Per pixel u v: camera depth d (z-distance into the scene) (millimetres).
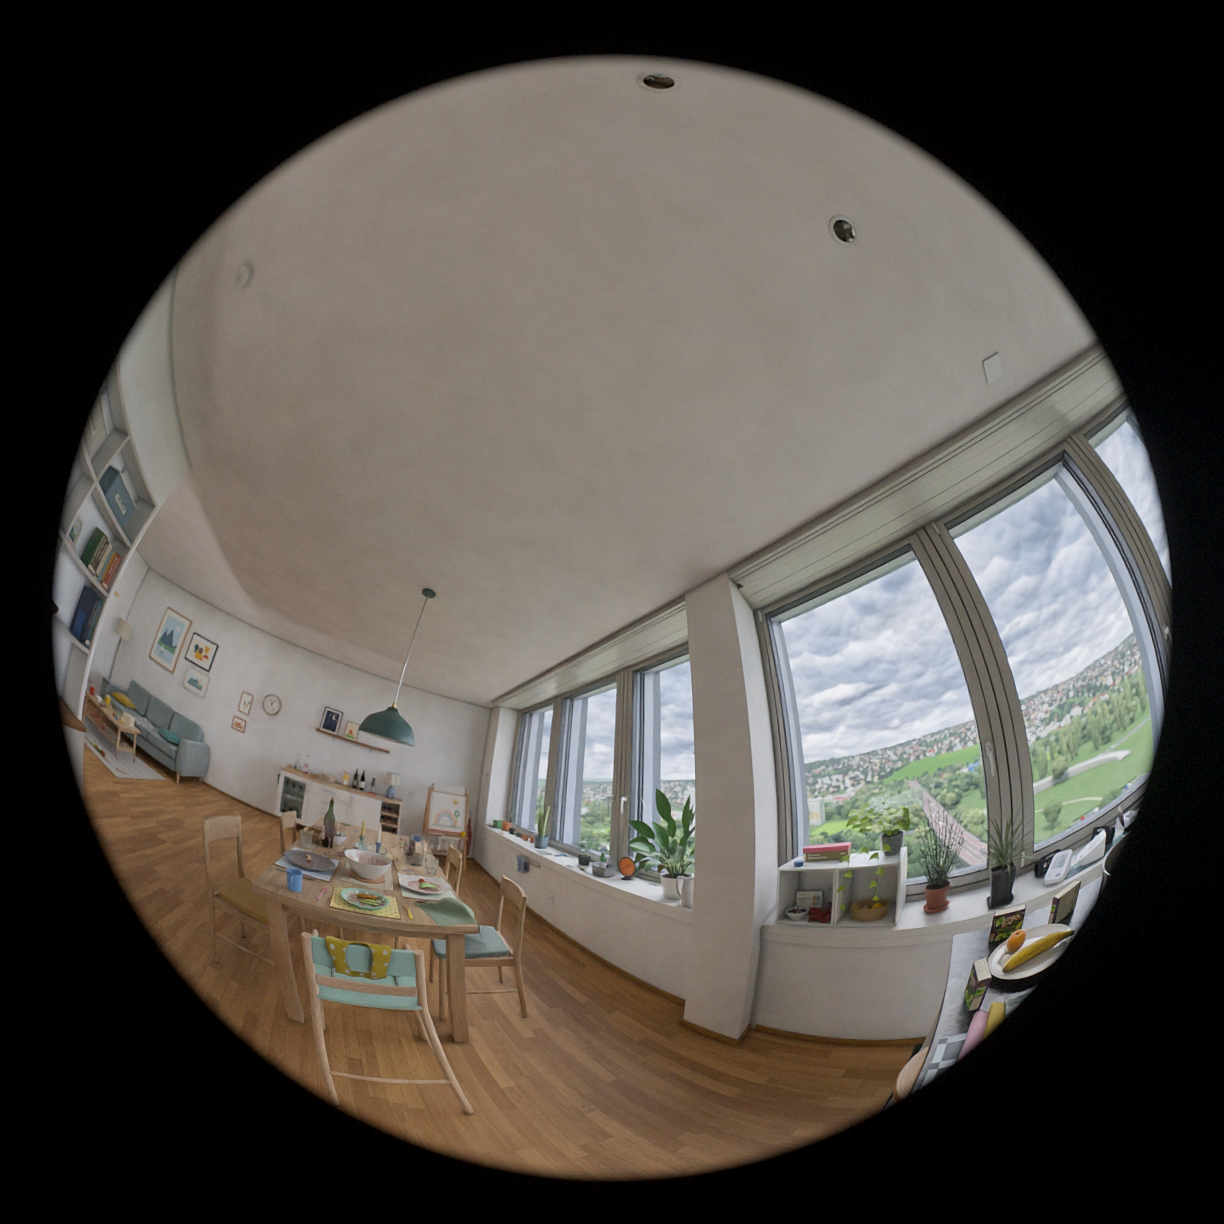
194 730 1791
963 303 317
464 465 1284
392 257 465
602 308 740
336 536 1638
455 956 781
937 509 1159
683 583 2004
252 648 2998
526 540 1720
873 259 383
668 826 1962
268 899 437
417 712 4497
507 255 559
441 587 2140
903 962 434
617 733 2930
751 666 1705
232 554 1681
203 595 2350
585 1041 674
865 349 685
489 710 5282
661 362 898
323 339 638
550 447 1222
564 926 1998
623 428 1140
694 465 1268
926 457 950
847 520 1353
